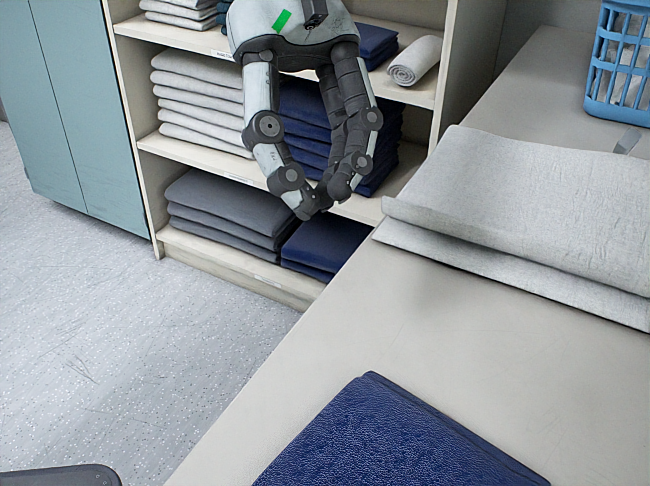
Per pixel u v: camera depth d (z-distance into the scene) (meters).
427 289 0.688
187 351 1.773
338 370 0.592
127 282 2.005
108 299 1.939
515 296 0.682
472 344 0.622
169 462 1.485
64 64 1.767
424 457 0.485
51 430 1.548
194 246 1.975
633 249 0.722
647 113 1.003
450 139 0.923
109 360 1.738
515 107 1.076
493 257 0.719
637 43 0.940
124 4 1.596
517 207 0.788
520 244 0.683
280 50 0.484
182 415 1.596
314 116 1.519
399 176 1.678
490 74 1.564
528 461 0.516
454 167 0.861
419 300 0.673
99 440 1.529
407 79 1.276
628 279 0.642
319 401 0.562
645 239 0.740
